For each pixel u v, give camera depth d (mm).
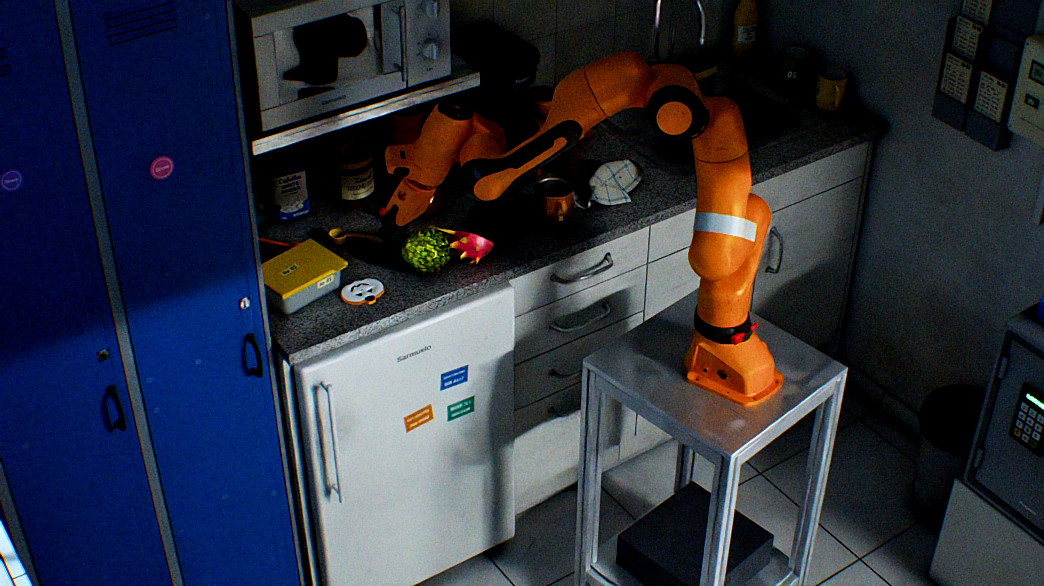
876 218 3888
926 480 3661
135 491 2810
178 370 2730
